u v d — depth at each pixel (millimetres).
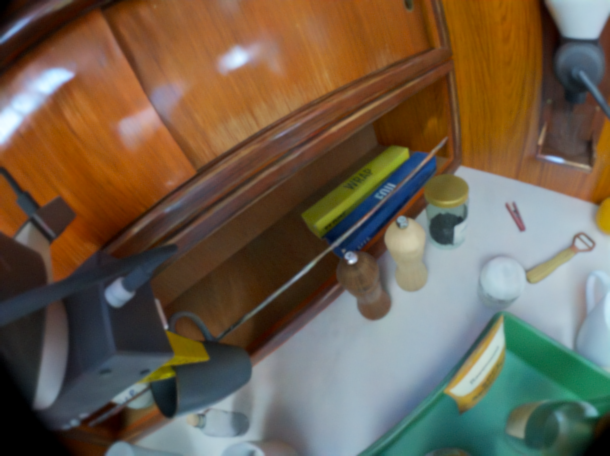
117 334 62
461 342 228
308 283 387
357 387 231
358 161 677
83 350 52
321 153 235
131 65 137
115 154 144
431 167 471
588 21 115
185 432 207
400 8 285
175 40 152
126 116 141
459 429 145
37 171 102
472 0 258
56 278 123
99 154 135
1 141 74
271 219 570
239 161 186
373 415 195
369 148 703
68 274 131
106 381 56
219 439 198
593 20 110
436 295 296
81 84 110
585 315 164
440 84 418
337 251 394
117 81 128
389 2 270
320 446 177
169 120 173
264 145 196
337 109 229
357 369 251
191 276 478
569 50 149
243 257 508
